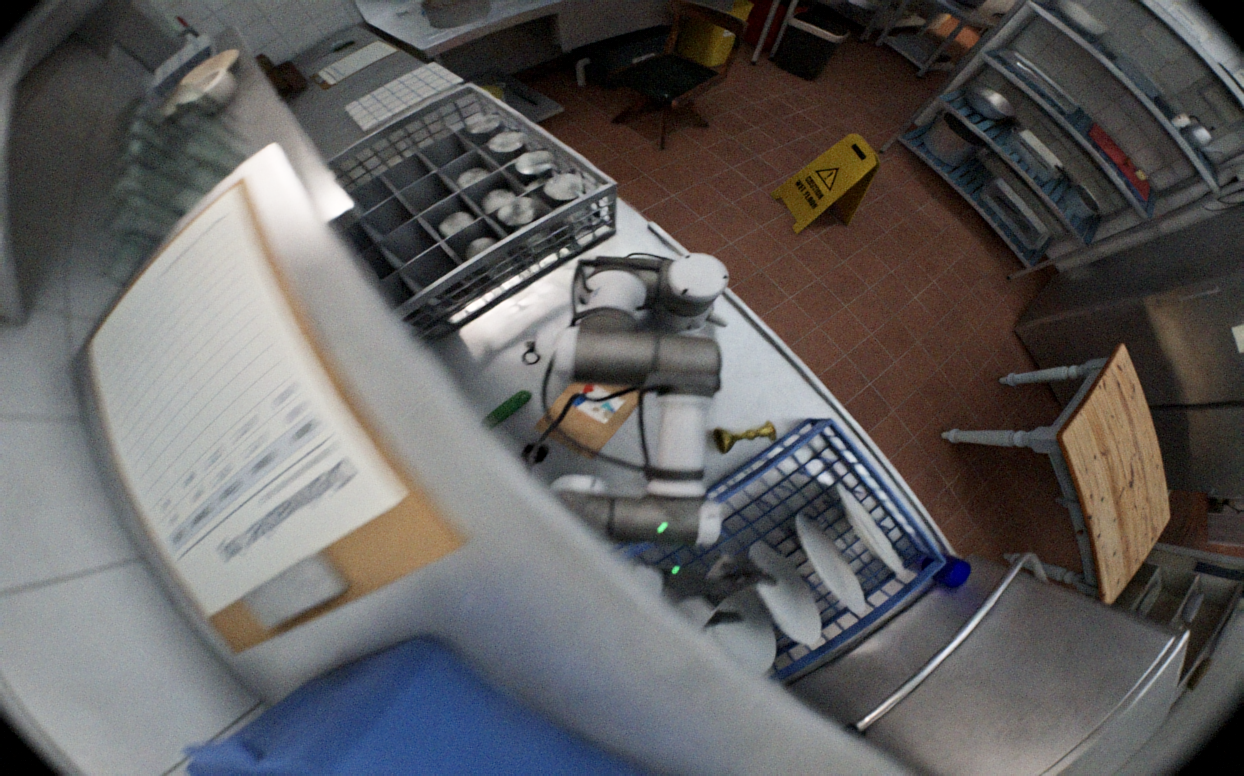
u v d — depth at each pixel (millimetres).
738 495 742
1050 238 1560
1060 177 1107
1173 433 898
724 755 140
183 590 147
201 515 153
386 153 844
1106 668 204
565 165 830
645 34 1536
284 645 148
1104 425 879
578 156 616
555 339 779
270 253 173
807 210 1624
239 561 151
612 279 555
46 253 153
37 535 79
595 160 1810
